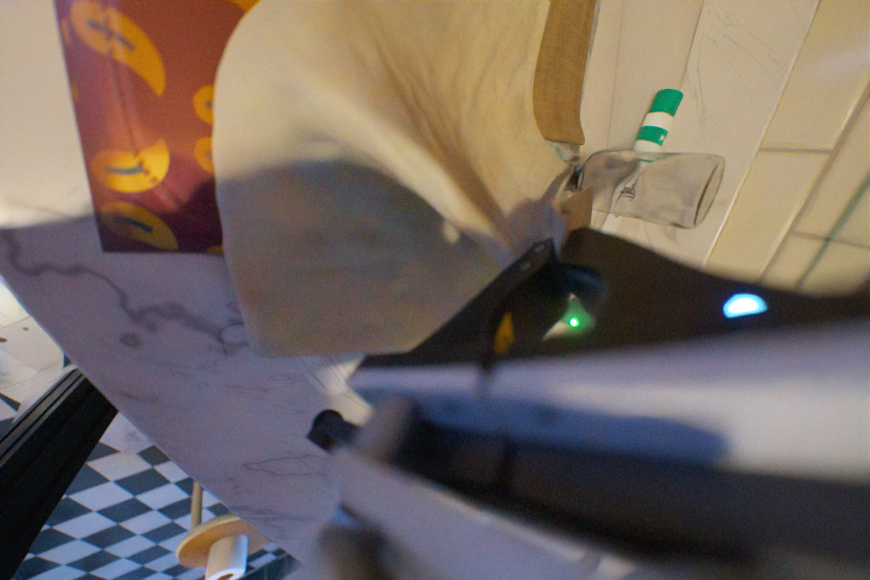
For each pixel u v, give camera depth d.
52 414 0.196
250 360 0.118
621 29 0.153
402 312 0.156
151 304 0.086
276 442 0.147
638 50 0.171
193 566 0.628
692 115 0.224
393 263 0.136
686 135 0.233
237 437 0.131
